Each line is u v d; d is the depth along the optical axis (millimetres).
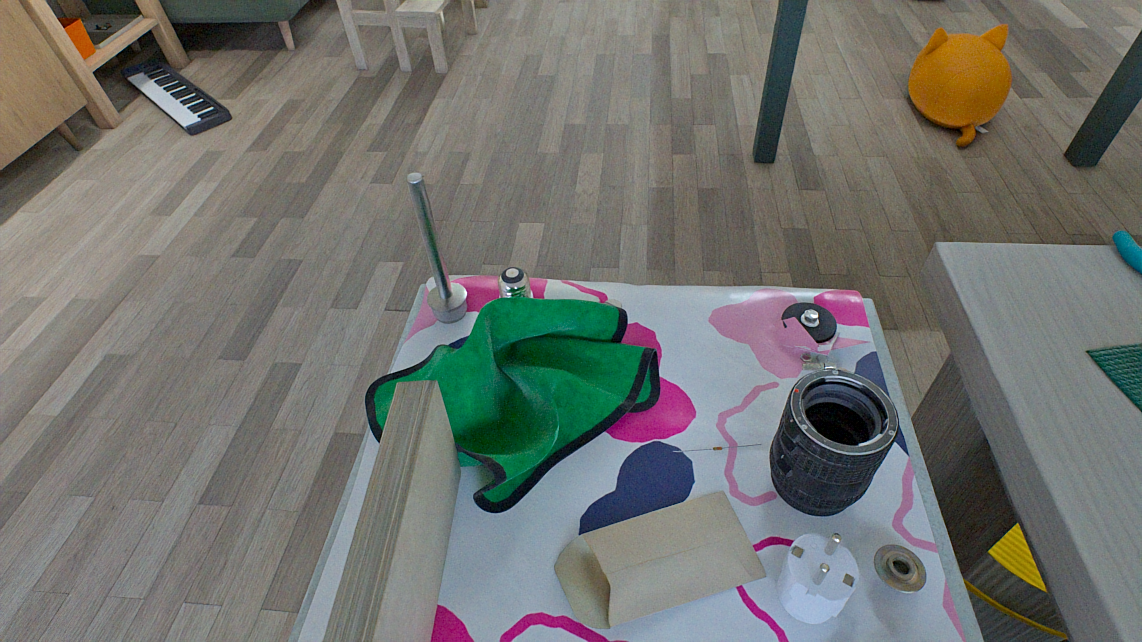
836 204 1737
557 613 373
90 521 1199
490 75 2385
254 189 1944
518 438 453
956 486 548
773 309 531
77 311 1606
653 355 496
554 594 381
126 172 2053
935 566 380
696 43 2480
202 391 1403
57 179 2045
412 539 322
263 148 2111
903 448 434
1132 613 314
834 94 2150
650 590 373
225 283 1649
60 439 1334
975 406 439
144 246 1777
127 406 1385
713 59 2377
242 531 1168
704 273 1576
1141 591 320
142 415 1366
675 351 504
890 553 377
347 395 1373
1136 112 1967
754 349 503
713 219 1720
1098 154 1764
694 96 2191
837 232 1656
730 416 461
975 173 1801
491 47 2557
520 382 467
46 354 1508
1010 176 1782
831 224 1680
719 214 1734
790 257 1600
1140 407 391
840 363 489
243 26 2860
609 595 378
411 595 320
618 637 362
